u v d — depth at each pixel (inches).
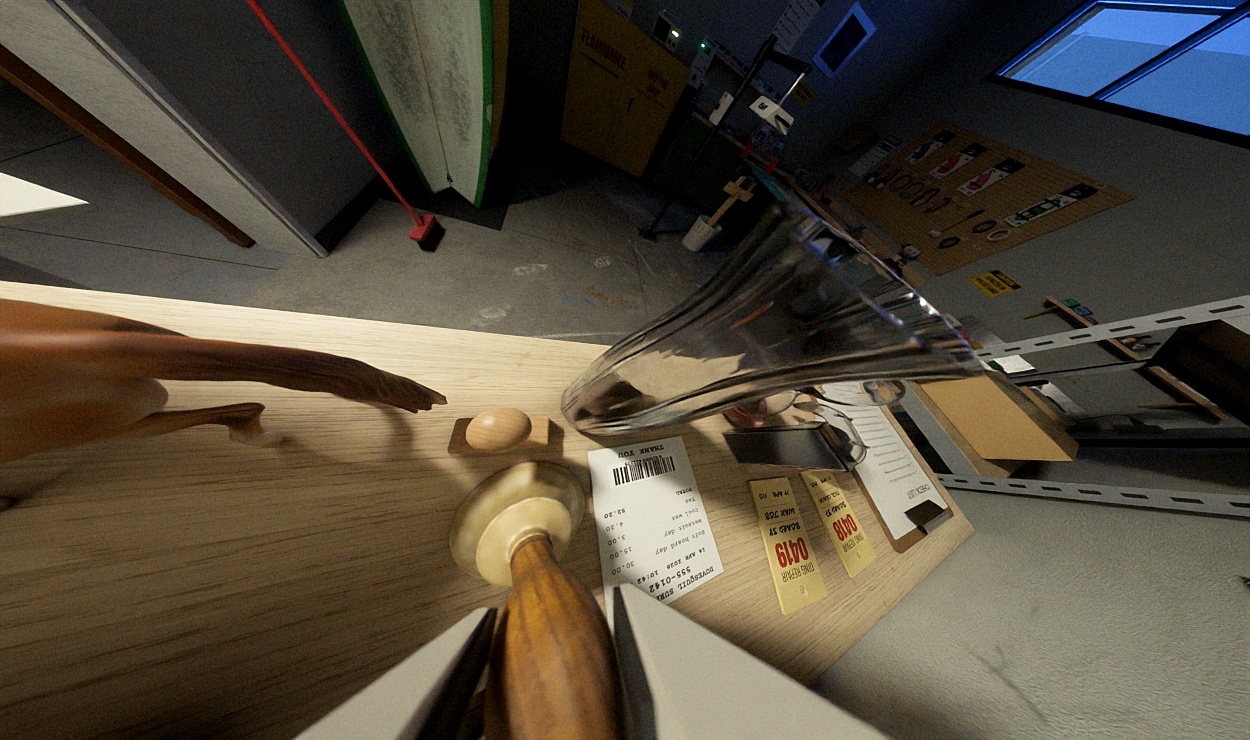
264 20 23.49
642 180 123.97
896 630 8.35
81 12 17.32
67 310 2.29
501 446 4.38
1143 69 62.07
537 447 6.99
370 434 5.65
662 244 94.71
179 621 3.67
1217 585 9.30
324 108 36.69
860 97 106.94
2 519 3.52
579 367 9.01
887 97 107.59
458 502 5.67
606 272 69.84
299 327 6.15
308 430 5.27
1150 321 15.96
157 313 5.25
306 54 33.13
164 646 3.53
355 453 5.39
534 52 88.14
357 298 38.56
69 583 3.49
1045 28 75.38
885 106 110.08
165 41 21.43
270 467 4.79
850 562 9.37
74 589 3.48
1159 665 6.68
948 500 15.24
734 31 86.66
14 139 31.41
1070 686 6.33
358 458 5.36
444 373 6.99
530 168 82.90
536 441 6.49
